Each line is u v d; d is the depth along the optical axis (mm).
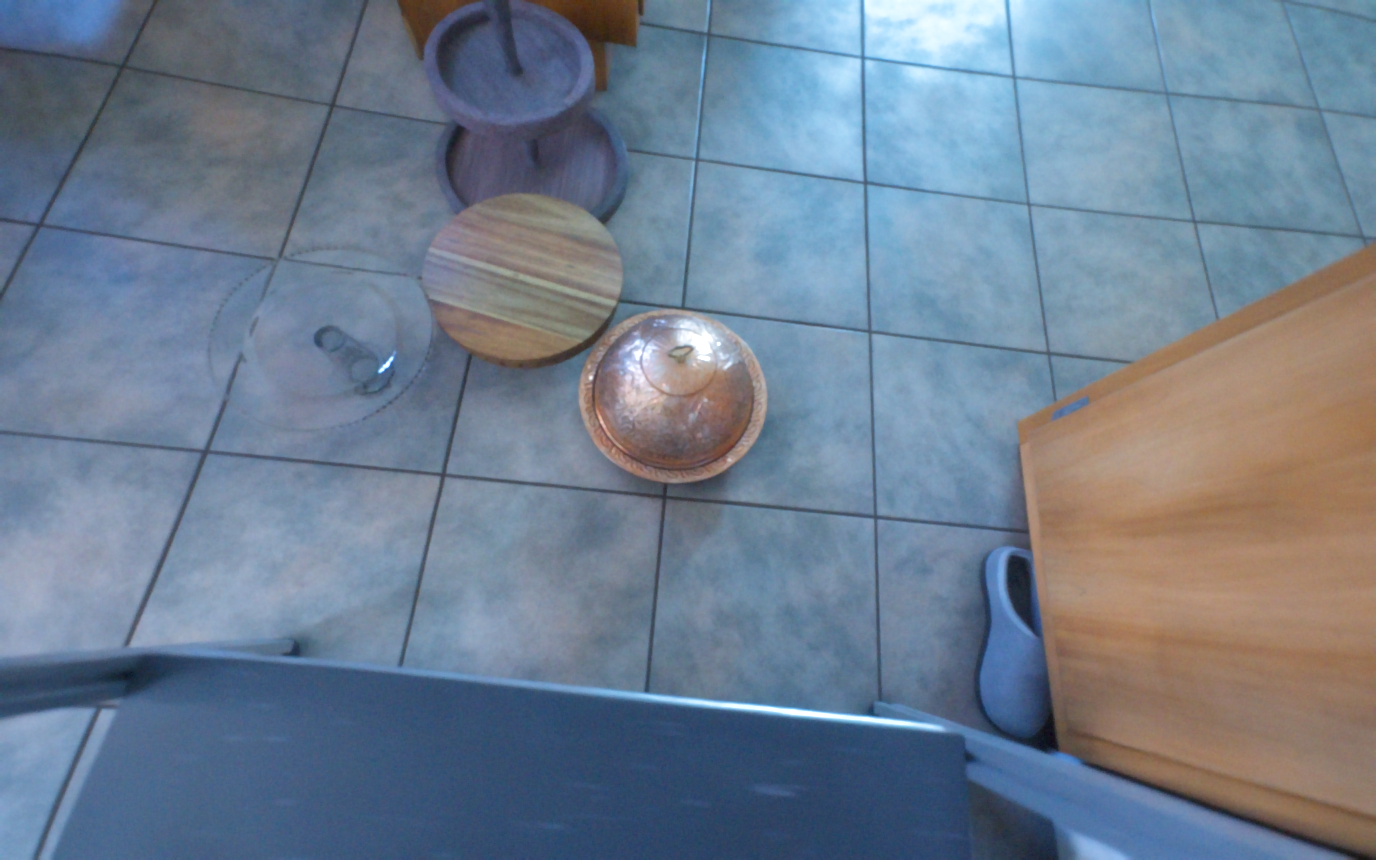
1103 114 1132
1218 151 1125
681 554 783
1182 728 514
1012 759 457
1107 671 594
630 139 1005
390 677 493
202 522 738
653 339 714
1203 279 1024
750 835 481
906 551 814
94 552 716
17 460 742
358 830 458
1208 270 1032
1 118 894
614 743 494
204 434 773
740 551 792
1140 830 354
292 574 728
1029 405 910
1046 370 934
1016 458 878
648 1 1116
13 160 874
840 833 488
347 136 949
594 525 784
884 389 894
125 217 863
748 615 765
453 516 769
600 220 925
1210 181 1099
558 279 784
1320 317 445
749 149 1024
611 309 777
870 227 994
